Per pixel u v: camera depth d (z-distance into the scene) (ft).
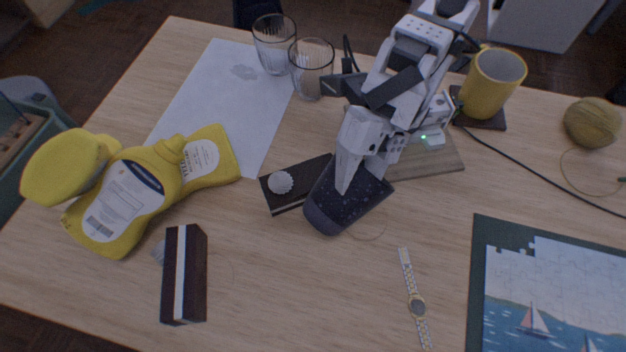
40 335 3.613
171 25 2.423
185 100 2.078
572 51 5.875
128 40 5.888
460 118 1.999
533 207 1.754
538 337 1.433
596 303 1.503
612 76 5.590
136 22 6.124
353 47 5.864
